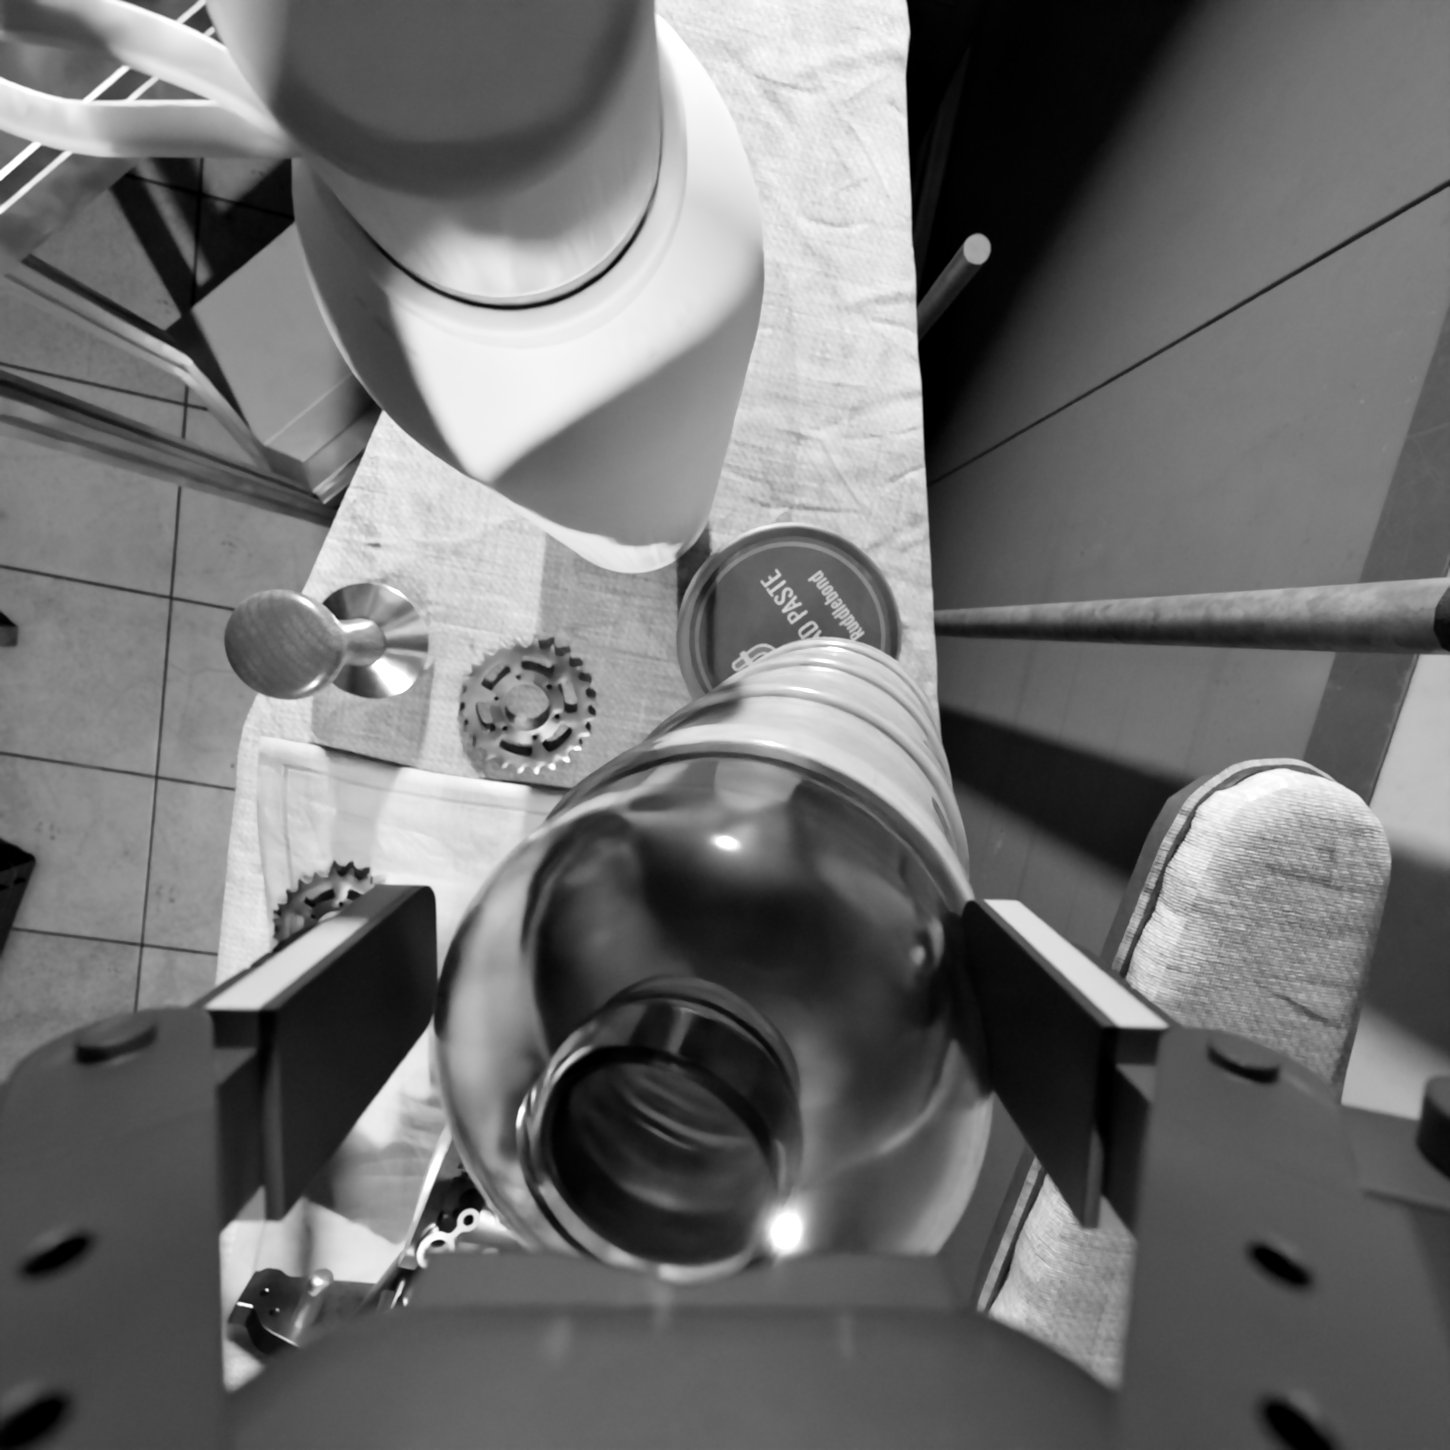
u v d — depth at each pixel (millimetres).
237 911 367
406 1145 392
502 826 369
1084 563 542
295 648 261
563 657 356
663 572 356
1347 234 360
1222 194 461
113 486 1166
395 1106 388
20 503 1160
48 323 1125
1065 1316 236
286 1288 358
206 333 920
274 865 363
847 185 336
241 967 371
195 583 1197
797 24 325
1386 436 318
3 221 468
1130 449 509
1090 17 718
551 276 91
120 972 1288
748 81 327
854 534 361
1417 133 331
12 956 1269
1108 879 449
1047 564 599
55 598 1185
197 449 815
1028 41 888
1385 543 307
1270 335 397
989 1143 528
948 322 1005
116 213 1109
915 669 374
